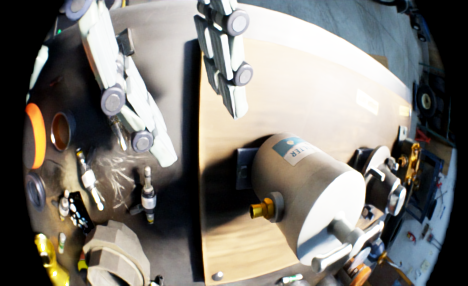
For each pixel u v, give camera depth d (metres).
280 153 0.185
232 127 0.214
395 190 0.228
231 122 0.212
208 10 0.100
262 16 0.203
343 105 0.256
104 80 0.067
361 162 0.299
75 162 0.174
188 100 0.208
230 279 0.288
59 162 0.161
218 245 0.256
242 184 0.231
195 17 0.111
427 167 2.233
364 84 0.262
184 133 0.218
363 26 1.231
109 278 0.182
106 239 0.164
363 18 1.207
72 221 0.188
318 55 0.241
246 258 0.281
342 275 0.456
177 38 0.183
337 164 0.139
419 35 1.620
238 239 0.264
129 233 0.218
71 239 0.192
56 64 0.123
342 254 0.107
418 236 2.251
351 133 0.279
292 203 0.142
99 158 0.188
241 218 0.253
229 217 0.247
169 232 0.248
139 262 0.183
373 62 0.282
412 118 2.063
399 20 1.404
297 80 0.221
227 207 0.241
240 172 0.220
